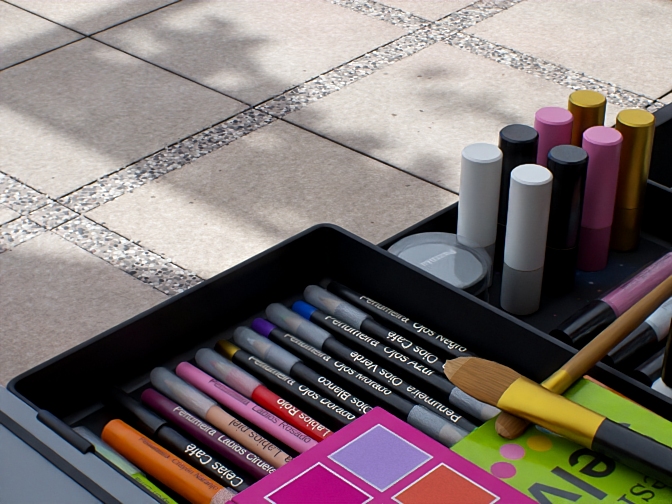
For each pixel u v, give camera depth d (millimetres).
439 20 3347
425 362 638
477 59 3165
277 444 601
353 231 2569
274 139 2850
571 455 534
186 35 3253
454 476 511
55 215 2605
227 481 571
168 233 2556
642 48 3226
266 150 2813
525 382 548
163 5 3392
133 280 2430
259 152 2806
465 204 725
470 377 552
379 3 3420
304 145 2831
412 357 642
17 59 3140
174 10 3368
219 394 618
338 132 2876
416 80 3075
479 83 3066
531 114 2951
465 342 650
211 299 650
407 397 619
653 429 547
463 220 730
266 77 3079
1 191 2673
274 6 3394
